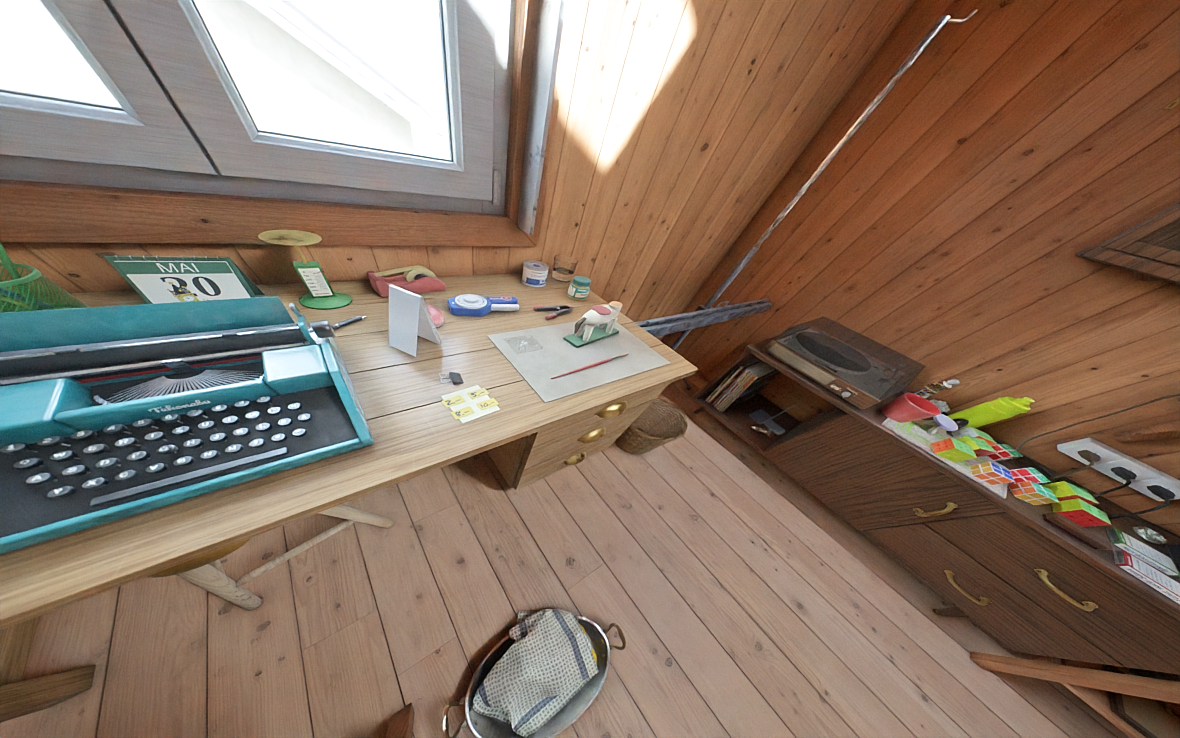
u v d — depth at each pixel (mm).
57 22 339
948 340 1046
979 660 971
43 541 274
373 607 771
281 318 438
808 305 1326
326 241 615
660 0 575
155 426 337
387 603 783
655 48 636
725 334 1683
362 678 678
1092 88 717
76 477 296
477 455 1158
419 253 746
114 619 666
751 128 940
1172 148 676
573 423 670
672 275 1435
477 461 1139
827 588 1063
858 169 1059
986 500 825
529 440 661
